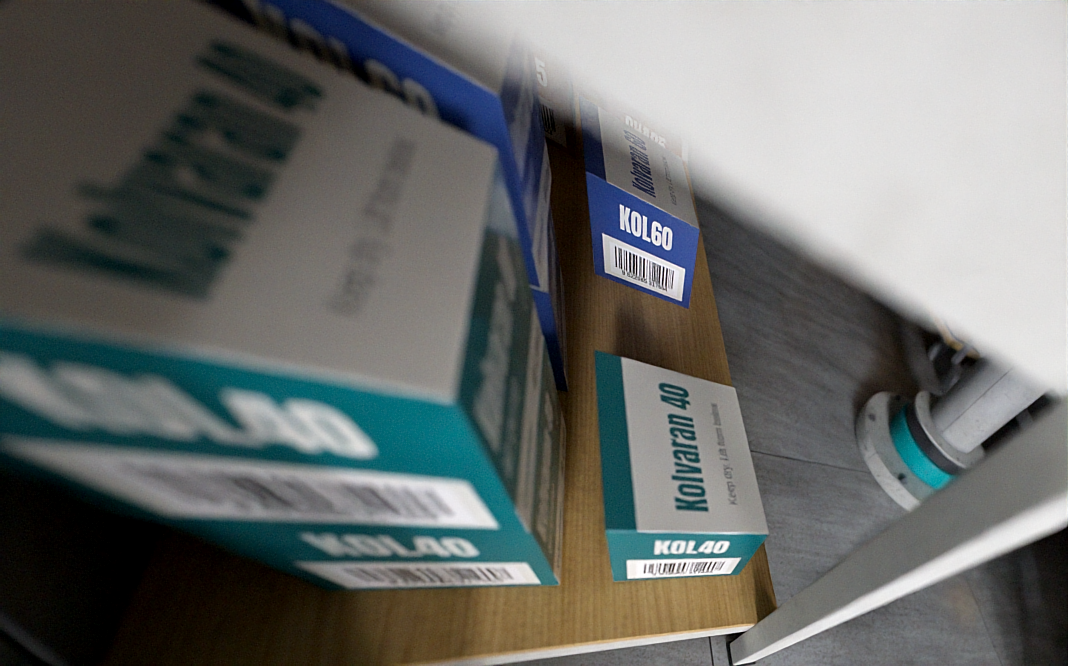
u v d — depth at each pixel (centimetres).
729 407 34.2
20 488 16.8
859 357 108.4
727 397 34.7
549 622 28.4
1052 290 7.3
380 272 12.4
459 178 15.8
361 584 22.8
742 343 80.1
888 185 5.1
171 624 19.4
